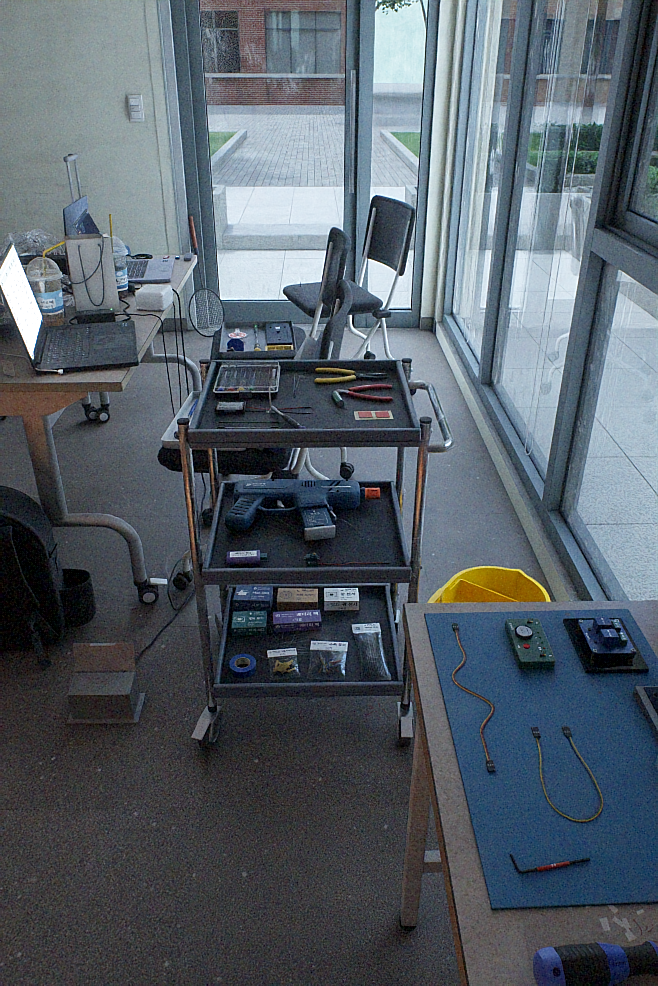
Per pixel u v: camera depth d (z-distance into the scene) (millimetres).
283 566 1577
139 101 3888
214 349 2816
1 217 4163
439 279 4301
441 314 4389
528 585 1928
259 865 1506
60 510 2062
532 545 2497
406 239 3300
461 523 2629
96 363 1923
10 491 1953
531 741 846
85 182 4084
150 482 2876
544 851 728
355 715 1855
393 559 1601
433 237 4270
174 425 2190
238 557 1573
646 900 685
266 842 1551
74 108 3905
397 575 1540
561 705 894
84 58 3794
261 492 1756
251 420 1465
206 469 2067
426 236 4267
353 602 1941
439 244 4290
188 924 1401
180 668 1996
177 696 1908
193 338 4371
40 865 1503
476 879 706
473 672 942
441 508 2717
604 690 916
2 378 1870
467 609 1056
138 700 1889
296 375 1676
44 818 1597
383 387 1604
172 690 1926
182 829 1576
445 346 4123
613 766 816
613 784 796
